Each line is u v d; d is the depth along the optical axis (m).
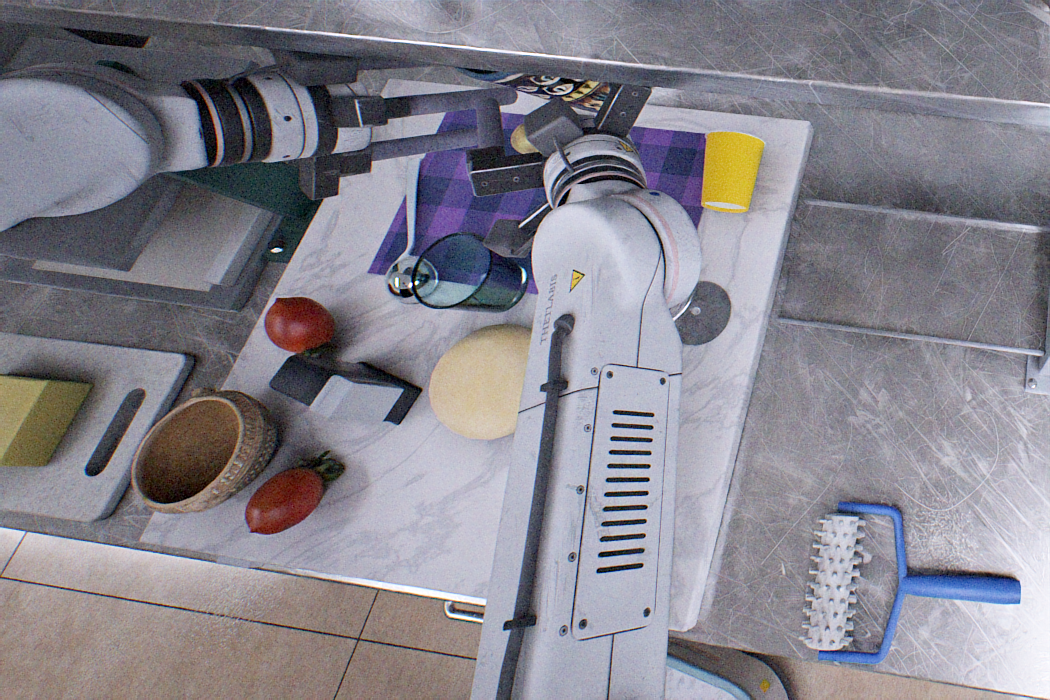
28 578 1.565
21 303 0.899
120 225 0.783
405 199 0.911
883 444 0.799
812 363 0.839
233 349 0.866
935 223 0.830
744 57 0.432
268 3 0.460
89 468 0.803
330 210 0.909
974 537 0.757
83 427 0.819
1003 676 0.705
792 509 0.774
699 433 0.781
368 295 0.859
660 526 0.378
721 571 0.751
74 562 1.576
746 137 0.863
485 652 0.328
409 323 0.843
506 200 0.906
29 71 0.415
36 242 0.777
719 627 0.729
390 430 0.792
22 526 0.789
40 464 0.795
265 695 1.461
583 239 0.416
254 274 0.897
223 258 0.879
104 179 0.421
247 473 0.730
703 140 0.935
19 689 1.478
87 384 0.832
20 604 1.544
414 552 0.740
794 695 1.435
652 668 0.346
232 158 0.483
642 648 0.346
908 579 0.716
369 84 1.024
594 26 0.445
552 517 0.339
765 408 0.819
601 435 0.367
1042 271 0.802
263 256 0.904
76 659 1.497
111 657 1.497
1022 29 0.435
